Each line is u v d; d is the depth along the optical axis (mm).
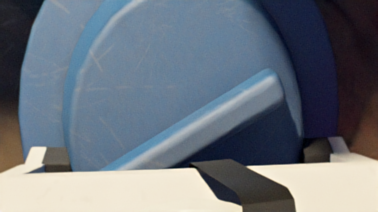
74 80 278
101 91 277
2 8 382
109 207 226
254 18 278
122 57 276
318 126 310
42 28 297
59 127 301
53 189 236
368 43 406
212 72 279
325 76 308
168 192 233
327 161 283
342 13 403
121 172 247
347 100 408
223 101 271
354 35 405
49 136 302
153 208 190
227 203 191
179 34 276
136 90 278
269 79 269
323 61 307
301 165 248
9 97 387
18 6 383
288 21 303
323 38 307
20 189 237
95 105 277
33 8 384
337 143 290
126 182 239
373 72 408
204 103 280
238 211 189
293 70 282
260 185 198
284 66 281
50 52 298
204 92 280
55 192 235
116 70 276
